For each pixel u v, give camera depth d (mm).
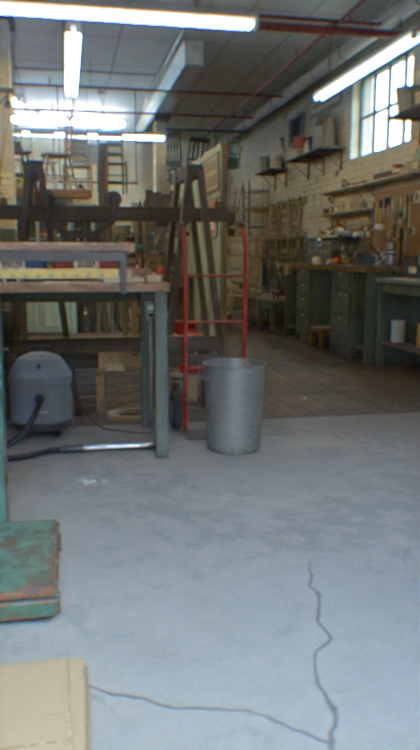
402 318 6769
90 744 1492
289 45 8440
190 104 11738
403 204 7107
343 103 8616
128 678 1725
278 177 11290
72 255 2340
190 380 5866
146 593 2160
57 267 3803
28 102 11623
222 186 5937
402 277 6705
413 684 1705
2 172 6584
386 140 7723
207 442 3914
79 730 1447
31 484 3186
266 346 8097
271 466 3470
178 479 3264
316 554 2447
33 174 4386
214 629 1953
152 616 2022
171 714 1590
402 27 6663
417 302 6773
